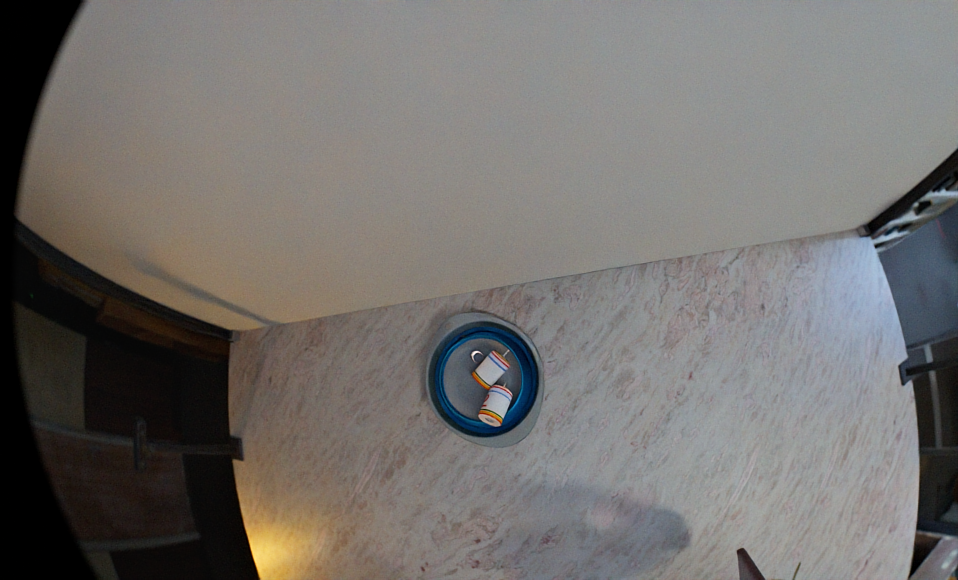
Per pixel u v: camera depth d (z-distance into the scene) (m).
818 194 0.427
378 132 0.211
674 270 0.599
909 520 0.328
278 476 0.439
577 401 0.519
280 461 0.453
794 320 0.556
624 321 0.566
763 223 0.512
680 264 0.603
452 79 0.187
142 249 0.170
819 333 0.543
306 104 0.160
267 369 0.528
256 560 0.331
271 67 0.120
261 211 0.239
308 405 0.505
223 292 0.360
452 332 0.540
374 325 0.568
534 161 0.290
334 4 0.105
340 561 0.383
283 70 0.127
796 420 0.484
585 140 0.274
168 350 1.333
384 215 0.316
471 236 0.400
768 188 0.395
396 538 0.420
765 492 0.439
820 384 0.505
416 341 0.558
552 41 0.174
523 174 0.306
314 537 0.396
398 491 0.456
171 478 0.782
